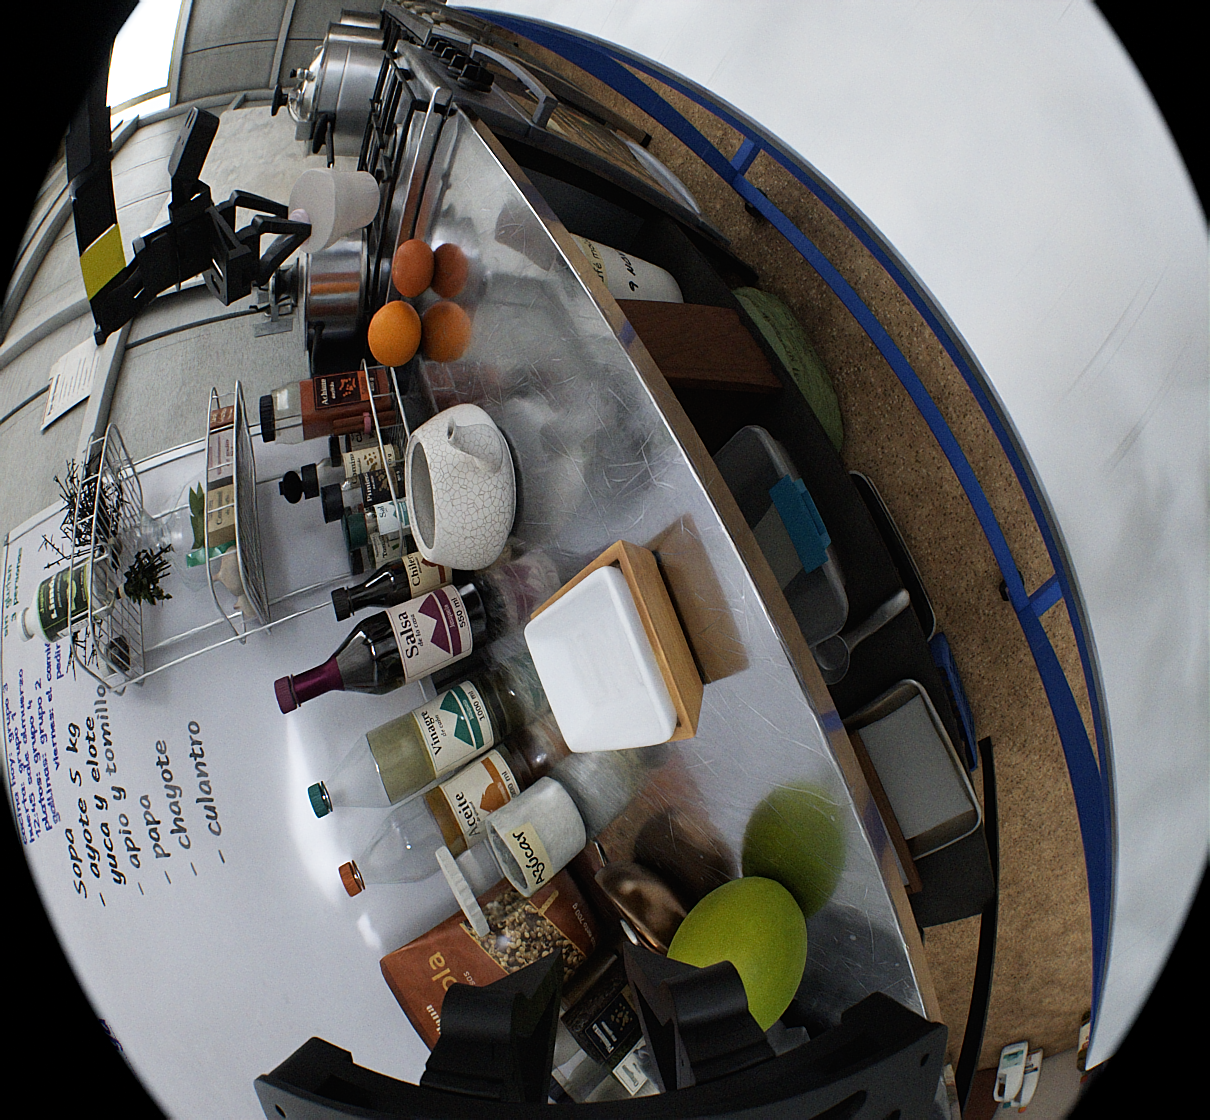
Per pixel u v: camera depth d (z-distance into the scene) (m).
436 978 0.296
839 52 0.073
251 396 0.538
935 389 0.674
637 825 0.309
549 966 0.101
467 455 0.285
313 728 0.391
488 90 0.375
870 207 0.088
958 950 0.664
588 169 0.474
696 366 0.412
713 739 0.228
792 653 0.185
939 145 0.063
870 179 0.085
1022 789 0.564
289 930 0.251
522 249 0.271
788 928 0.167
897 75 0.063
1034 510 0.091
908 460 0.759
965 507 0.669
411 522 0.340
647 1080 0.297
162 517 0.314
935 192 0.071
